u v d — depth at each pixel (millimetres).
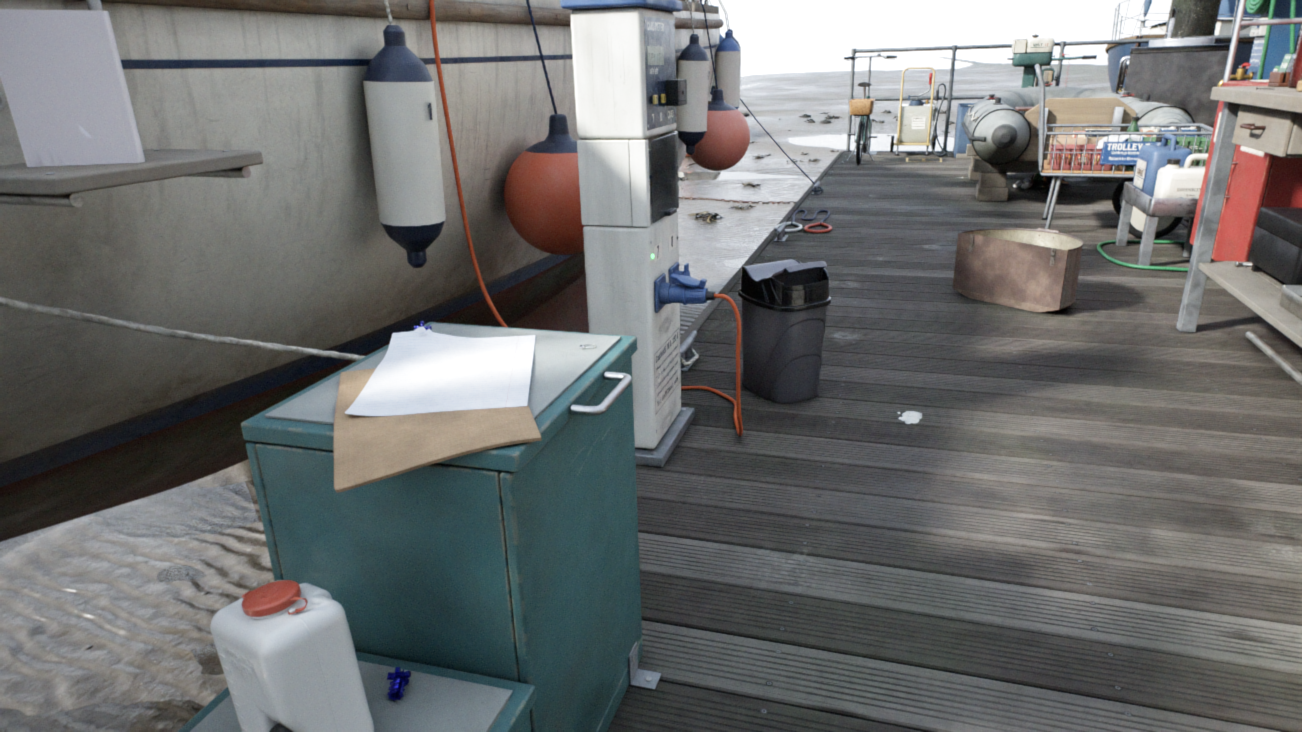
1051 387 2611
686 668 1441
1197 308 3052
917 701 1358
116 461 1851
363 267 2034
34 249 1313
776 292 2412
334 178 1810
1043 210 5524
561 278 3685
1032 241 3607
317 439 962
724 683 1405
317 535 1015
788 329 2445
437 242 2278
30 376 1434
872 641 1497
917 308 3463
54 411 1537
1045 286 3314
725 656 1468
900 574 1689
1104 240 4606
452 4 2006
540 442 947
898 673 1419
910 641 1496
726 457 2204
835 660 1452
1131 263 4105
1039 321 3257
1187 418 2374
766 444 2270
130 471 1960
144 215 1451
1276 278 2772
